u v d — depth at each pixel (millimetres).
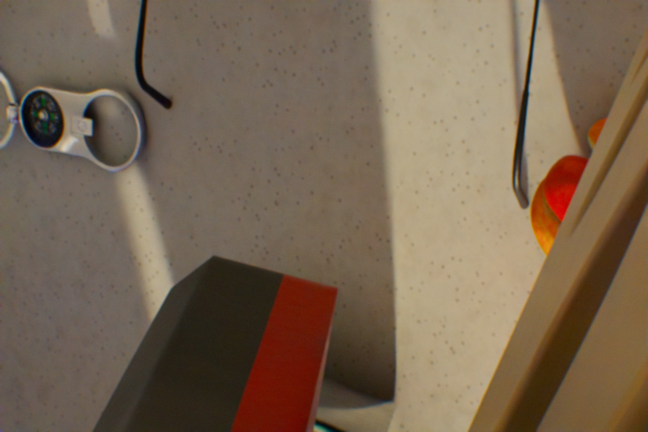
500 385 93
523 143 401
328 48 417
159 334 57
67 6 450
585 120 391
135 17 441
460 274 422
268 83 429
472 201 413
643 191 66
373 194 426
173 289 63
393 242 428
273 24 422
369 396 418
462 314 426
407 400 444
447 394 437
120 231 469
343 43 415
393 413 411
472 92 403
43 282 490
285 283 63
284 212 441
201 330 56
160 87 445
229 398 50
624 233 68
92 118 455
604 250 70
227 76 434
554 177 353
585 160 351
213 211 451
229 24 428
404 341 437
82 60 454
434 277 426
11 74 468
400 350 439
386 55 410
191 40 435
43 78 463
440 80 406
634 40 379
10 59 466
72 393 500
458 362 432
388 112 416
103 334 486
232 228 450
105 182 465
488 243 415
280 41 423
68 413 504
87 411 500
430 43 403
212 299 59
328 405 405
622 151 93
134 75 448
